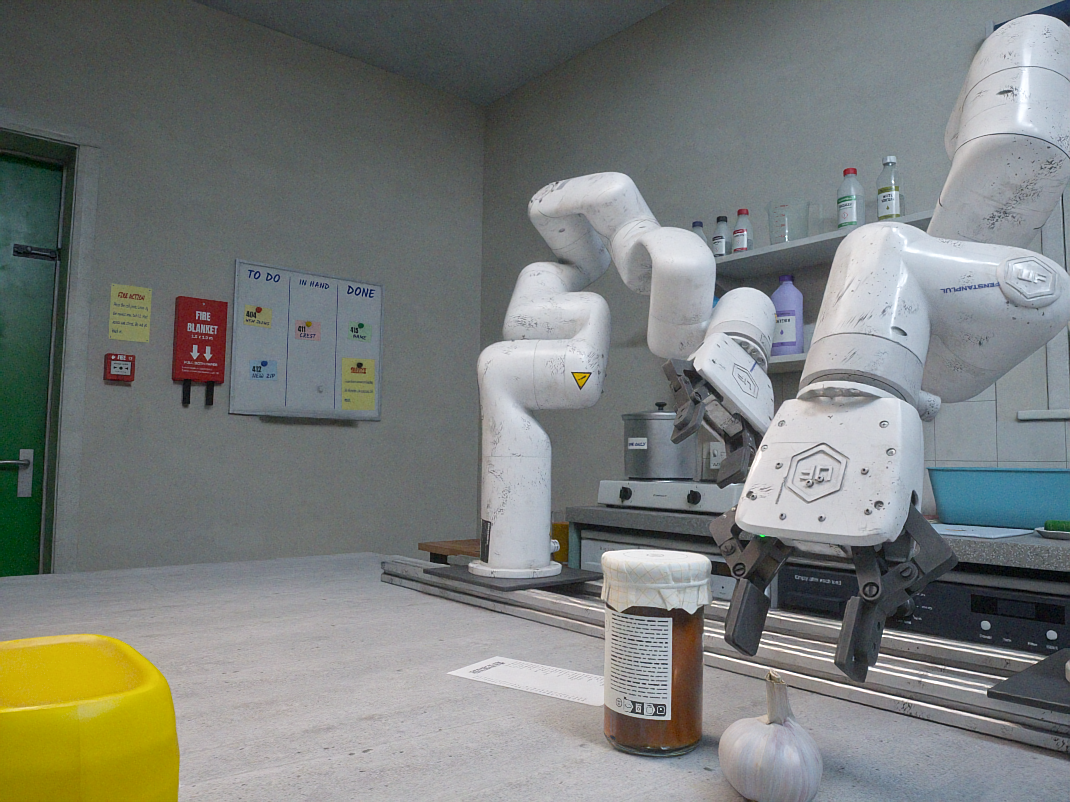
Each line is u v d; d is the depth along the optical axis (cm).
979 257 50.7
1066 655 60.7
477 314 357.0
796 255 216.9
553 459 313.7
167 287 270.0
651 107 283.4
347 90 319.0
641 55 288.7
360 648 76.0
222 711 56.4
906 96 210.3
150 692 14.7
